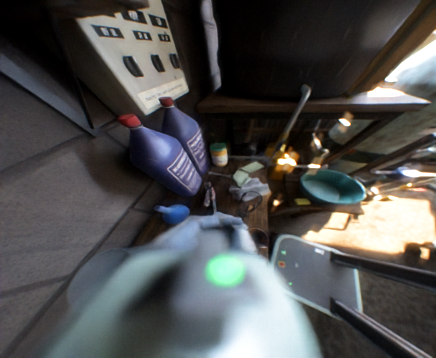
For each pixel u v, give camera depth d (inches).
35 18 5.55
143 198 16.54
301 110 21.08
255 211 17.26
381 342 16.29
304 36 14.37
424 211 45.41
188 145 15.14
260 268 2.06
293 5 12.81
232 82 23.44
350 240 40.21
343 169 48.93
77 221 9.99
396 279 17.83
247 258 2.27
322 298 25.03
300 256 30.24
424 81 24.06
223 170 23.65
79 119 8.87
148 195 17.36
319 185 29.24
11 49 6.19
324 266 28.61
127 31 8.15
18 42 6.33
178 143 12.66
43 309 9.06
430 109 25.56
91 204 10.74
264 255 13.52
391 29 13.64
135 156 9.95
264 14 14.15
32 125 7.16
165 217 15.81
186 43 19.72
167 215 15.32
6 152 6.53
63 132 8.40
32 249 7.96
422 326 27.48
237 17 15.86
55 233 8.86
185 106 22.64
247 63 18.67
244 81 21.51
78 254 10.45
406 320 28.19
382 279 33.24
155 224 16.78
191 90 23.70
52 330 9.65
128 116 8.41
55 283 9.33
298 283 26.82
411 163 48.35
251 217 16.68
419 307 29.43
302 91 18.09
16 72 6.28
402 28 11.85
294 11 13.11
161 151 10.41
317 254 30.32
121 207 13.59
